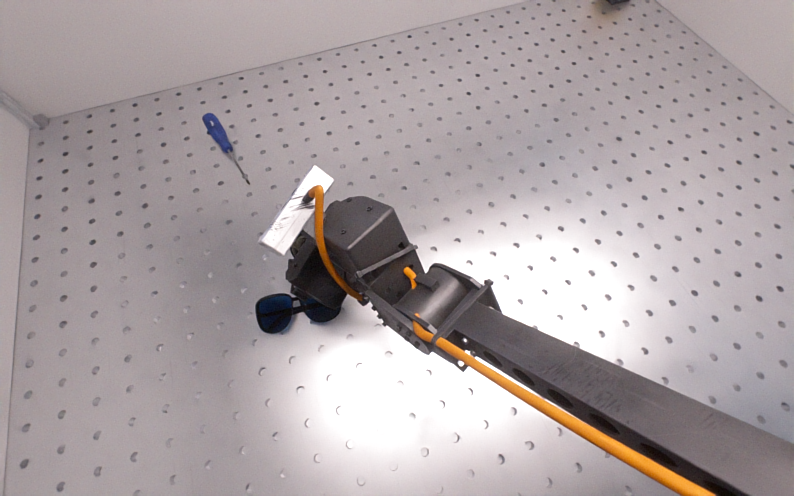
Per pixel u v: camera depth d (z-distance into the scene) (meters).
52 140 0.774
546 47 0.917
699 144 0.776
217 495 0.494
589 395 0.205
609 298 0.628
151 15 0.709
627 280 0.637
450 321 0.275
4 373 0.552
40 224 0.683
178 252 0.658
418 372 0.567
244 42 0.818
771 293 0.627
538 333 0.249
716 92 0.847
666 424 0.180
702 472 0.163
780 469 0.151
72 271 0.640
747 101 0.835
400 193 0.717
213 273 0.647
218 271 0.641
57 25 0.668
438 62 0.890
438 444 0.523
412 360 0.575
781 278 0.640
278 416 0.538
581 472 0.508
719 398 0.552
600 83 0.859
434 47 0.916
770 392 0.556
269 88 0.848
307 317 0.605
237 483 0.501
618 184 0.729
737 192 0.721
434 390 0.555
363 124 0.798
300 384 0.558
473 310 0.291
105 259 0.651
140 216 0.691
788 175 0.740
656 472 0.158
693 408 0.179
